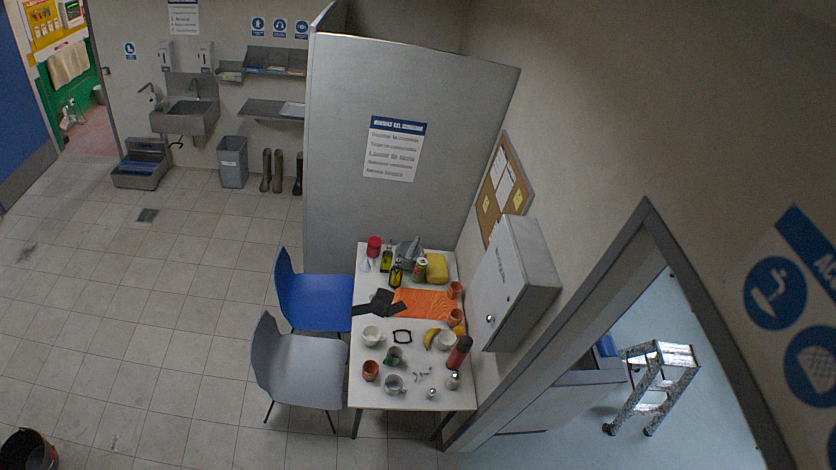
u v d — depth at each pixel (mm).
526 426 2369
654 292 3951
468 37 2865
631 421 2735
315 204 2323
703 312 669
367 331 2010
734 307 603
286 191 3848
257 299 2882
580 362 2168
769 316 521
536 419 2274
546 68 1511
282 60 3109
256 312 2798
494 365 1771
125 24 2610
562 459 2432
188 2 2594
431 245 2640
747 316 568
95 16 2489
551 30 1468
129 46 2760
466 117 1961
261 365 1918
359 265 2378
